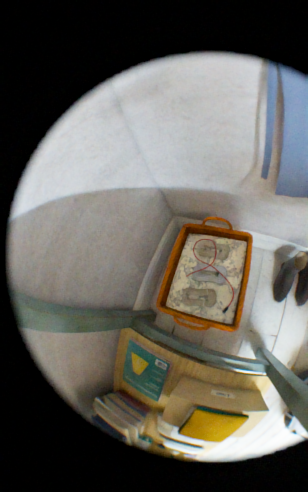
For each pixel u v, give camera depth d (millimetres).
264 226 549
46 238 101
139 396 245
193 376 310
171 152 309
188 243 578
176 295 489
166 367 315
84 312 208
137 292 549
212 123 193
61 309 128
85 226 227
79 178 148
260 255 704
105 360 293
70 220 170
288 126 116
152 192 475
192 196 512
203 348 395
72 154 83
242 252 532
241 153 266
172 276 512
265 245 671
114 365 342
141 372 300
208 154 298
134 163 311
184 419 128
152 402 236
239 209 504
